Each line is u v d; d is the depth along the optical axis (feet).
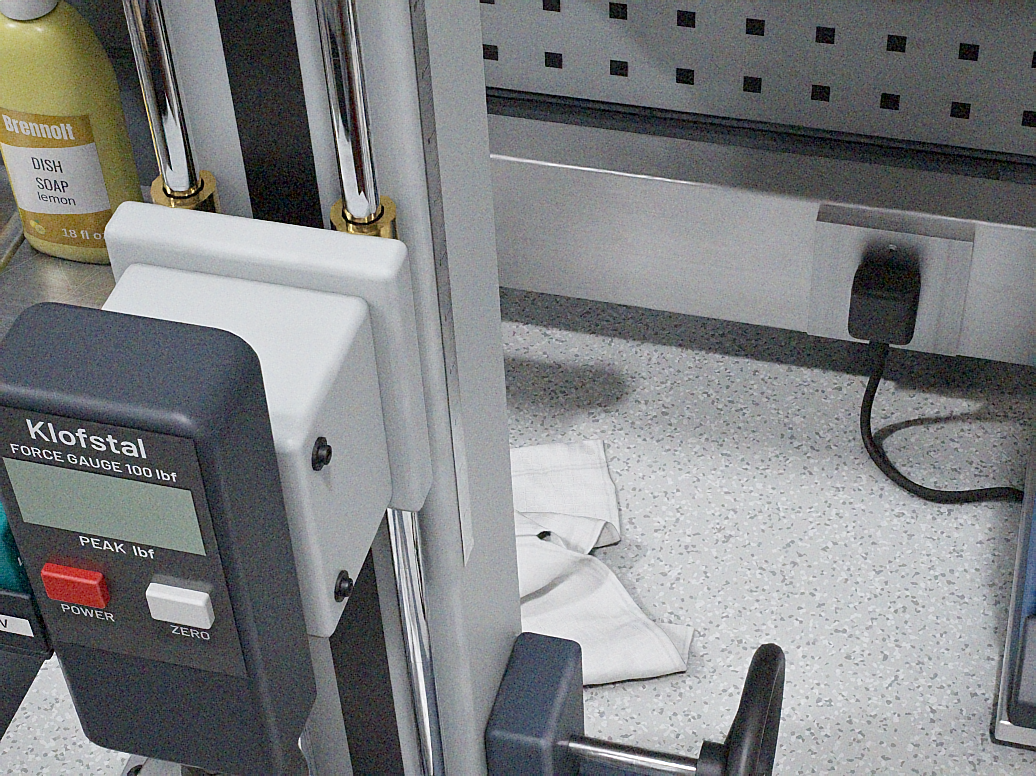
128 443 1.651
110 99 3.843
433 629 2.500
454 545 2.387
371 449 2.028
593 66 3.620
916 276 3.461
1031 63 3.369
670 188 3.537
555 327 3.955
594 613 3.407
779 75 3.524
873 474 3.633
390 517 2.287
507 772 2.745
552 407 3.793
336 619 2.002
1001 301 3.516
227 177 2.041
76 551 1.783
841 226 3.459
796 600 3.428
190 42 1.927
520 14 3.582
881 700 3.268
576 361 3.882
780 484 3.625
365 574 2.454
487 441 2.460
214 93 1.965
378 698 2.640
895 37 3.403
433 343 2.148
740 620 3.401
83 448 1.672
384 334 1.974
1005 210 3.424
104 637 1.870
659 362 3.870
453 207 2.130
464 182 2.158
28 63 3.750
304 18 1.869
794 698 3.279
